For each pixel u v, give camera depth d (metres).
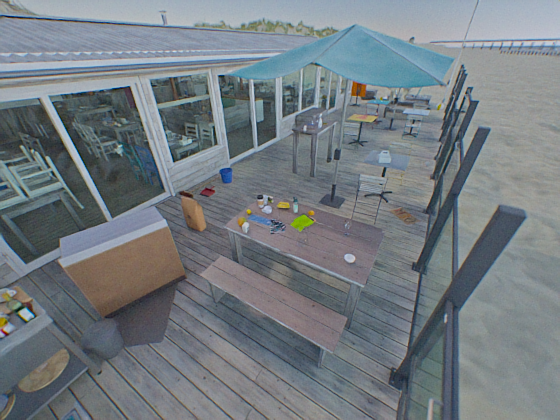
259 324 2.503
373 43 2.620
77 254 2.071
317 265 2.177
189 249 3.452
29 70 2.322
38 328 1.603
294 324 2.033
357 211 4.208
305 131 4.855
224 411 1.910
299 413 1.890
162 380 2.088
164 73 3.866
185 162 4.682
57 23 4.151
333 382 2.062
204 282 2.962
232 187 4.999
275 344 2.332
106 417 1.881
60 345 1.789
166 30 5.553
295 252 2.316
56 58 2.574
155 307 2.677
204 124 7.522
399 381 2.019
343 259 2.242
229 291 2.316
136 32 4.689
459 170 2.310
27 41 2.934
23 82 2.588
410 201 4.463
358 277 2.056
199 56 3.924
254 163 6.019
